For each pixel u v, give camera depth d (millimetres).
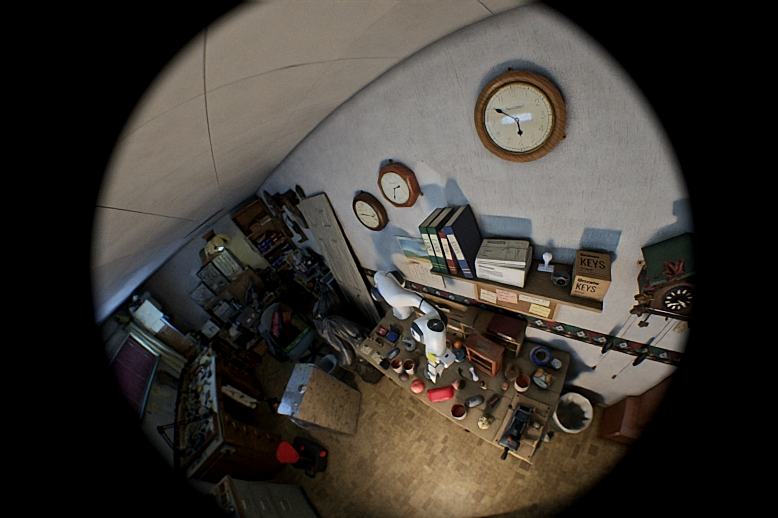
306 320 2222
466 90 461
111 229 261
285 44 199
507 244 681
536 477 826
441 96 517
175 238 1218
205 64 138
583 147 367
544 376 785
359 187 1120
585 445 813
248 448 1188
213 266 2491
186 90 156
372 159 902
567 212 512
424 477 1127
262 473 1264
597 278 429
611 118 271
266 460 1306
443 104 533
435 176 761
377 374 1918
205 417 1087
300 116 631
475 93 453
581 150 376
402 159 799
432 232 742
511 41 295
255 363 2824
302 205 1769
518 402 815
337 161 1070
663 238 313
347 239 1739
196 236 2404
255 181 1659
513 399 843
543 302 797
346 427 1541
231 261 2683
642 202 323
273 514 724
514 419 756
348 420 1602
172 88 131
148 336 1509
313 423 1268
